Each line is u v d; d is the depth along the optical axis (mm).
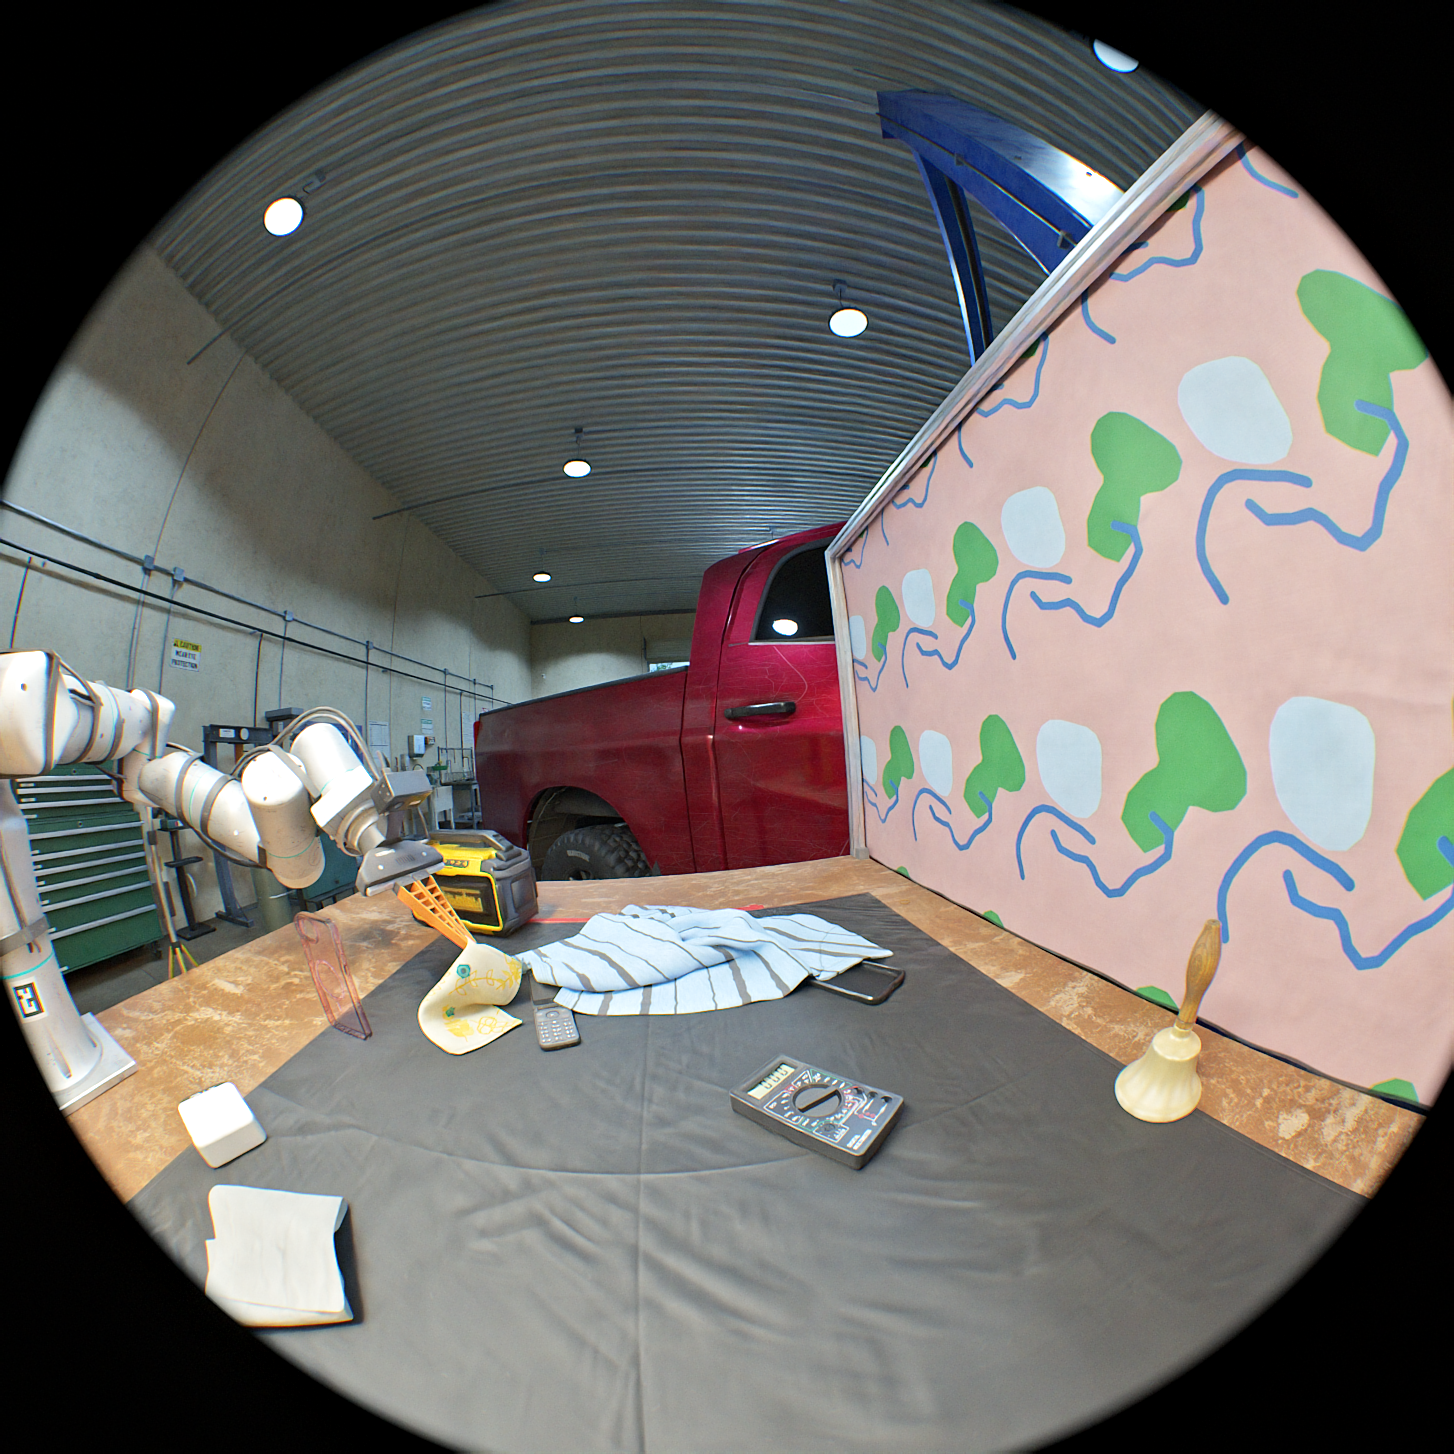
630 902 832
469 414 3410
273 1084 151
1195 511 220
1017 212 344
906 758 853
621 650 11519
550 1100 269
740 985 478
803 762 1363
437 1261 76
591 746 1854
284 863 366
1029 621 479
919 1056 314
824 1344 58
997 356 365
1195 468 203
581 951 553
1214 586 221
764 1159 216
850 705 1082
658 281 2313
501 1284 77
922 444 590
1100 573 356
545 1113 251
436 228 1098
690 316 2779
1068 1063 241
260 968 324
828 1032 379
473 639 7594
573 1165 198
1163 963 267
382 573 4460
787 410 4252
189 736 1559
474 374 2857
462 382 2937
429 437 3575
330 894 1444
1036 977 395
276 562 2476
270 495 2152
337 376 2040
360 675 4149
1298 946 123
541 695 11172
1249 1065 117
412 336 2064
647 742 1683
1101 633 370
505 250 1582
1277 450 112
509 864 652
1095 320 226
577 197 1292
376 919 620
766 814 1438
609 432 4369
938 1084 270
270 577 2429
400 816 429
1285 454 106
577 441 4450
